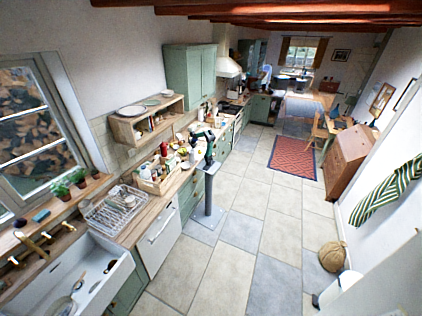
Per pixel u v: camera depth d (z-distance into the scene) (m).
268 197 2.853
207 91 2.573
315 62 8.063
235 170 3.390
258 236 2.297
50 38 1.054
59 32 1.086
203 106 3.285
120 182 1.802
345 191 2.496
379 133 2.461
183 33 2.220
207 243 2.205
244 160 3.663
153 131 1.795
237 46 4.294
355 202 2.170
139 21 1.591
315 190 3.000
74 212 1.441
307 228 2.407
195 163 2.091
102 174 1.693
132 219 1.453
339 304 0.851
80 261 1.410
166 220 1.749
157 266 1.814
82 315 1.017
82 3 1.159
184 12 1.611
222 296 1.765
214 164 2.051
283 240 2.260
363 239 1.836
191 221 2.457
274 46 8.485
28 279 1.100
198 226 2.396
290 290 1.819
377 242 1.626
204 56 2.214
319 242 2.248
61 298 1.163
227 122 3.069
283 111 6.045
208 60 2.361
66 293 1.240
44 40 1.032
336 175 2.637
